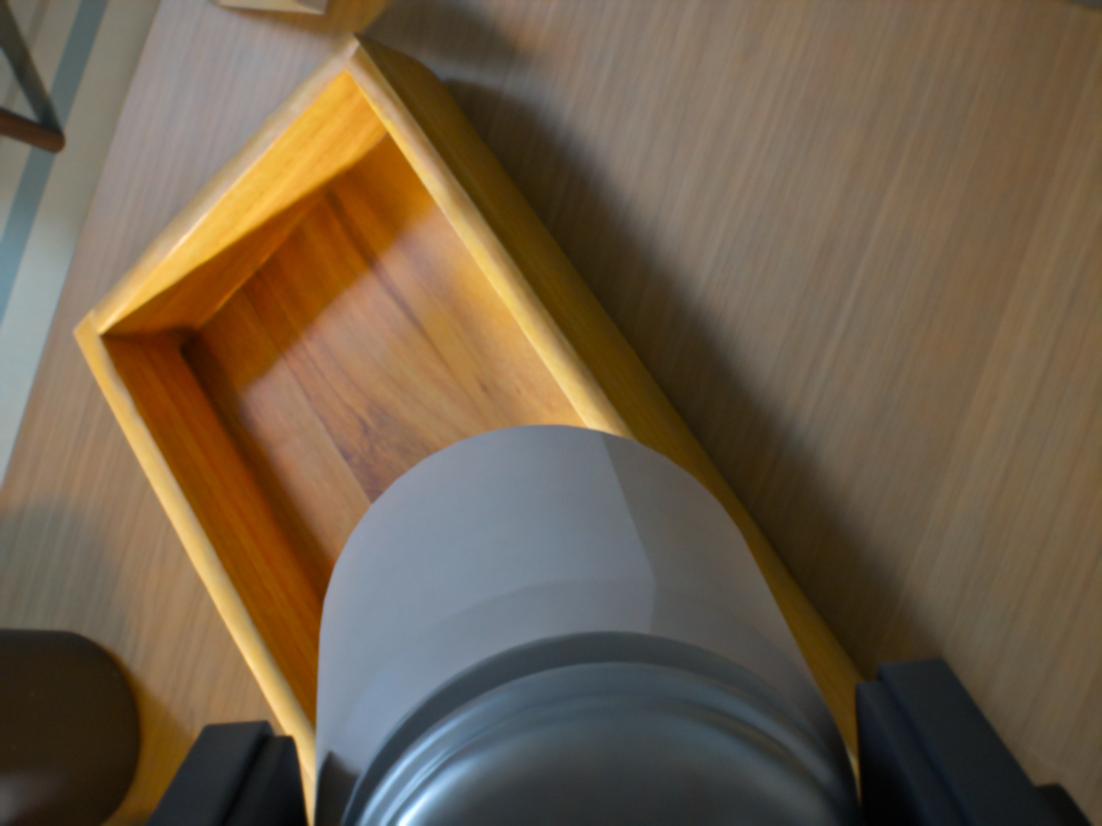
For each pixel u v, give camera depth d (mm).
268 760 127
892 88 490
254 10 618
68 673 591
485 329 540
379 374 559
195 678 604
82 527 639
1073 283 458
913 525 476
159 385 580
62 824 589
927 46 486
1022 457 462
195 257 566
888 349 484
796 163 504
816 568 490
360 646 148
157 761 610
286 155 547
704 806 107
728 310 511
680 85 526
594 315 514
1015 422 464
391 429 555
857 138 494
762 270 506
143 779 613
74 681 591
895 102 489
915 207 484
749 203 510
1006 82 473
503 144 557
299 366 577
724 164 516
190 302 587
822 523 490
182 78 633
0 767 547
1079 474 453
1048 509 457
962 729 115
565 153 545
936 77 483
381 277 563
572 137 544
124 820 616
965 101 478
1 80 1722
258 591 539
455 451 201
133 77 648
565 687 112
